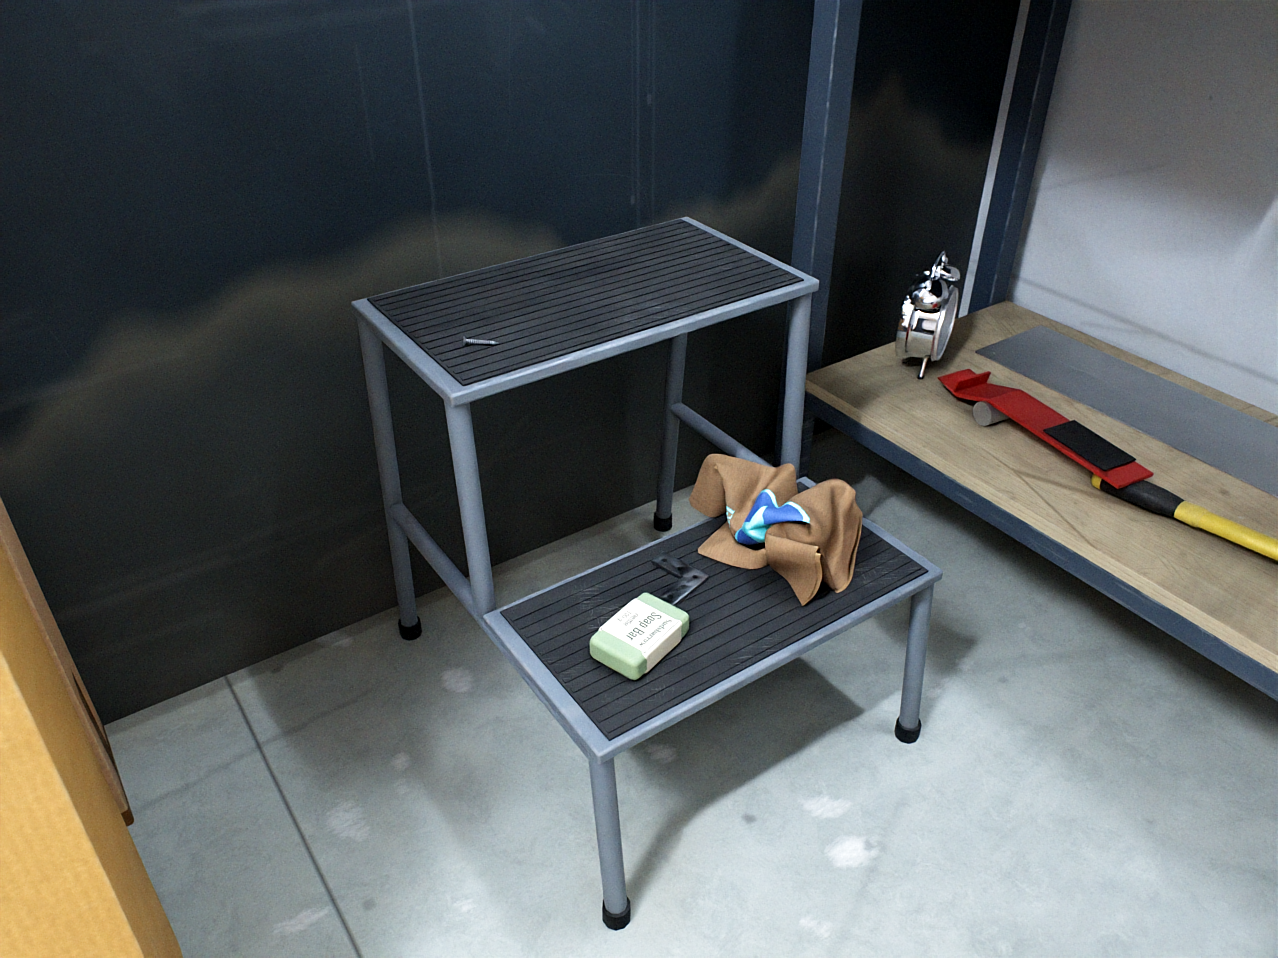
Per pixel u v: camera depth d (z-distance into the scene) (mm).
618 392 1388
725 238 1139
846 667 1245
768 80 1281
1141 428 1283
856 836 1045
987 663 1250
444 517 1316
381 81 1005
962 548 1438
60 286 927
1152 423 1293
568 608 982
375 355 1025
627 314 972
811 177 1259
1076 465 1218
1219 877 1005
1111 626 1304
